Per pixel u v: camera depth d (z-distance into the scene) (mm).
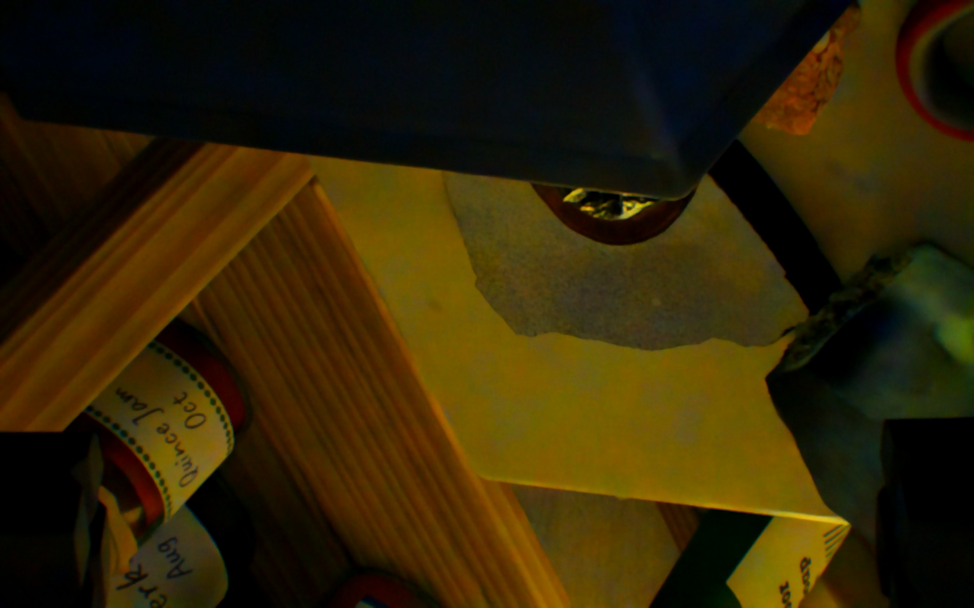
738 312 622
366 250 710
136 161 1060
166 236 1038
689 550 1450
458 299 701
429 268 699
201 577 1268
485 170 414
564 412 707
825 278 611
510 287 665
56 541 240
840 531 1509
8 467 247
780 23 406
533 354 698
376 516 1229
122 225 1023
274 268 1145
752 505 687
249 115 439
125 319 1026
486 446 738
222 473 1283
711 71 394
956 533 241
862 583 1623
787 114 553
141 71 448
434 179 674
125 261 1024
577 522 1708
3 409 987
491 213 650
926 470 245
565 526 1700
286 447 1242
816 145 589
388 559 1248
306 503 1257
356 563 1267
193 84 442
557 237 642
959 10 525
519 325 673
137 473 1175
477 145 411
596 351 682
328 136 431
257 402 1227
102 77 456
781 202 605
